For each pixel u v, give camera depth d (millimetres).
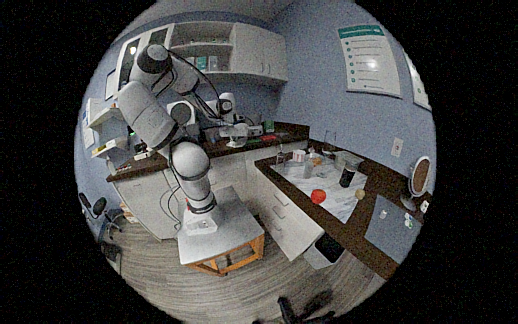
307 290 272
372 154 412
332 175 486
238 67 697
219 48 613
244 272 498
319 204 327
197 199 310
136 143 668
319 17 253
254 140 723
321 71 584
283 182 481
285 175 532
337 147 658
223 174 672
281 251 672
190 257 222
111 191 476
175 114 570
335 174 491
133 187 384
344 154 534
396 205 147
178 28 304
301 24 440
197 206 322
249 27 531
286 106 1105
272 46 714
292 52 734
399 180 208
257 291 335
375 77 233
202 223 343
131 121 123
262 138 768
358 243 136
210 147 661
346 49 298
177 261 458
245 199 846
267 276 460
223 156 630
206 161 247
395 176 241
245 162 719
